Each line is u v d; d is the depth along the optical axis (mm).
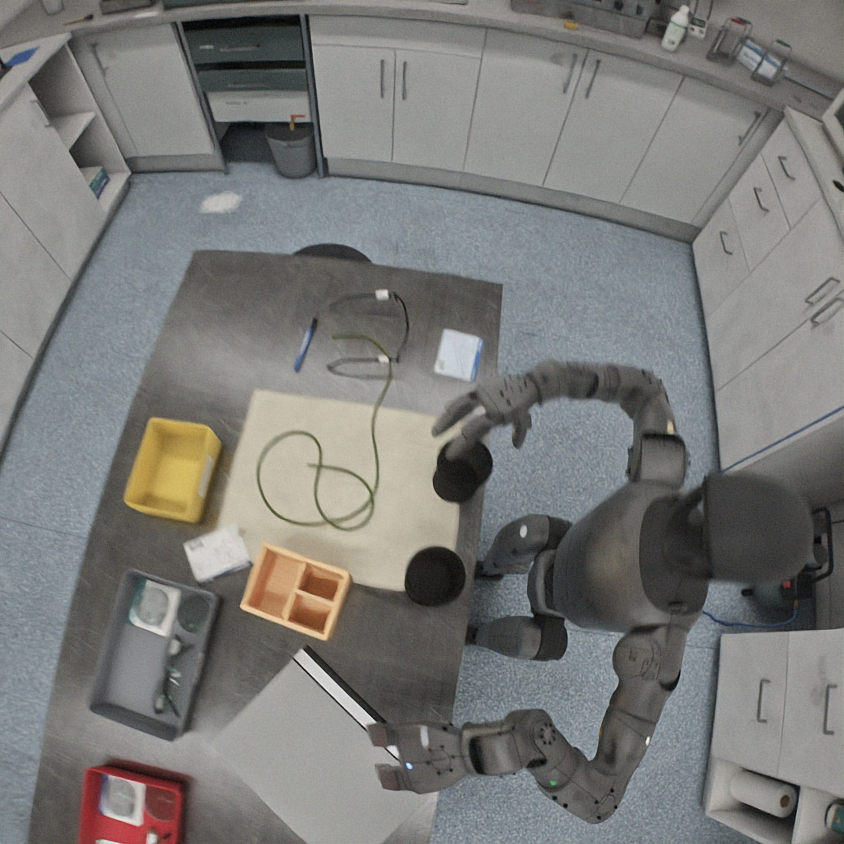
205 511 800
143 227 2137
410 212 2110
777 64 1158
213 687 723
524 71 1449
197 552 776
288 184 2183
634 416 686
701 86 1279
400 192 2150
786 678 1134
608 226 2091
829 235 1076
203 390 861
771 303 1388
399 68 1540
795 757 1011
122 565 777
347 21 1371
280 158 2066
